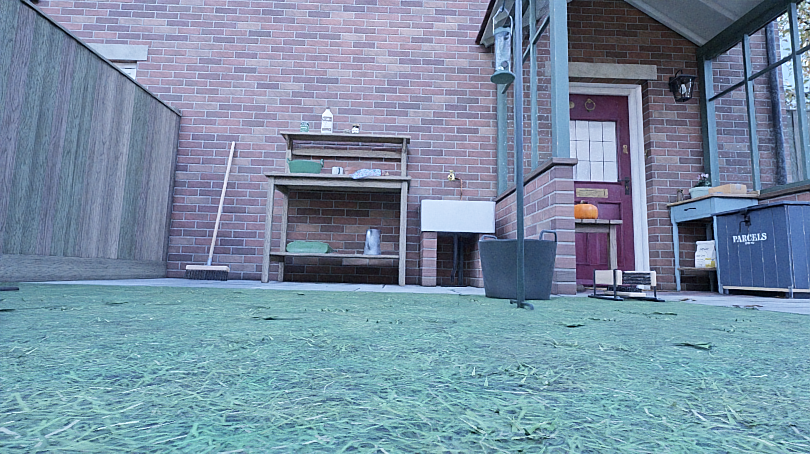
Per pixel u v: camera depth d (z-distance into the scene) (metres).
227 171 3.671
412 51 3.962
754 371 0.499
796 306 1.881
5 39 2.106
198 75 3.881
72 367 0.431
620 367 0.502
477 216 3.257
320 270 3.689
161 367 0.442
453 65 3.955
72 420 0.286
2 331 0.642
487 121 3.896
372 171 3.397
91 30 3.909
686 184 3.869
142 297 1.398
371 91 3.903
